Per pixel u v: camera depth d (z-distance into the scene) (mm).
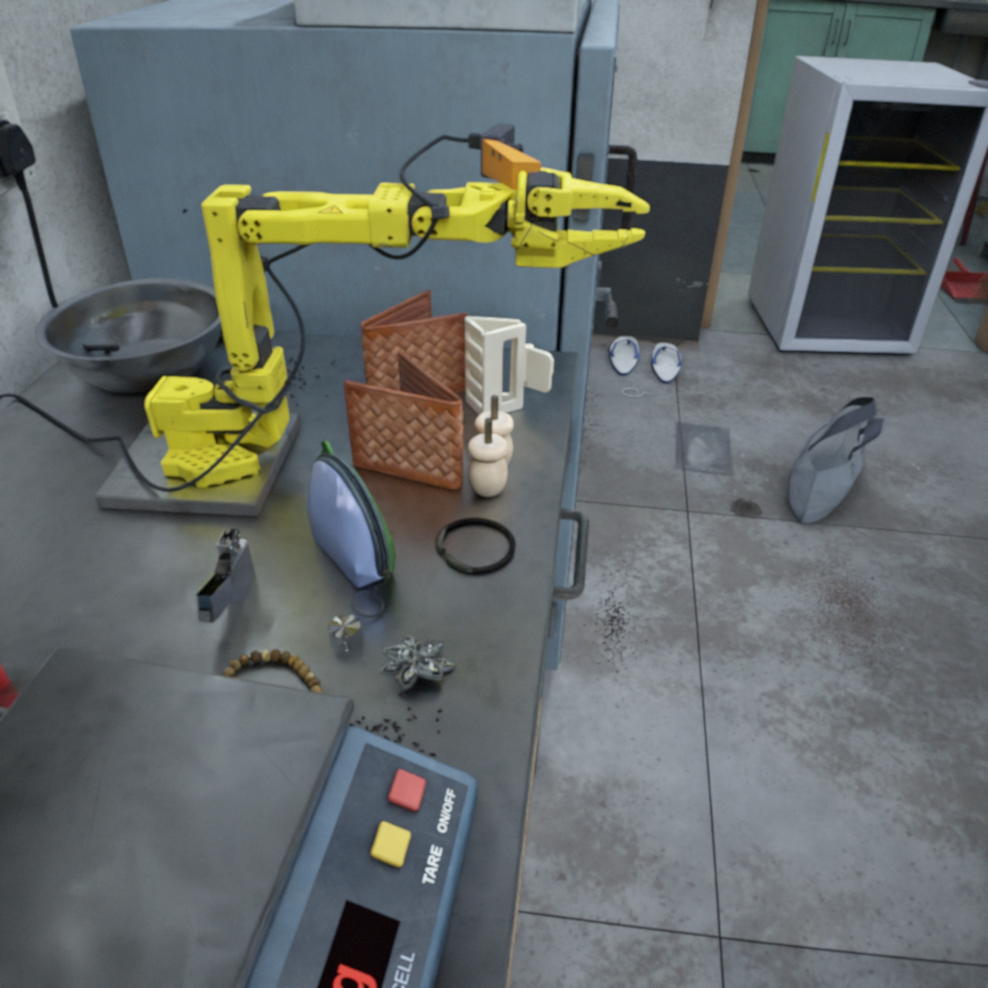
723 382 2566
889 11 3998
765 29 4141
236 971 344
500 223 613
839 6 4020
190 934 356
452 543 698
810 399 2491
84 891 370
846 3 4019
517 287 991
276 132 915
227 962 347
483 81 853
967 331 2896
